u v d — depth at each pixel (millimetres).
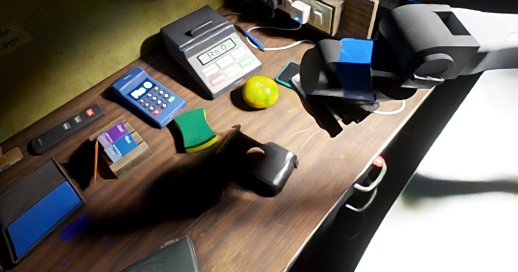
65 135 828
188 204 704
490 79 820
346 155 752
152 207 706
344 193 698
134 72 913
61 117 885
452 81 1045
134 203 715
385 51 420
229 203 699
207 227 671
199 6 1097
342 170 729
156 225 682
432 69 371
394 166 1445
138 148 771
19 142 843
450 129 736
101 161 788
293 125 814
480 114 757
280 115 836
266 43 1016
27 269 663
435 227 614
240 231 662
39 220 699
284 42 1013
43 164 791
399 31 388
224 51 917
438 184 660
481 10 987
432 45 357
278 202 693
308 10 917
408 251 593
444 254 592
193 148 775
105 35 909
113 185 746
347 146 766
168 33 926
